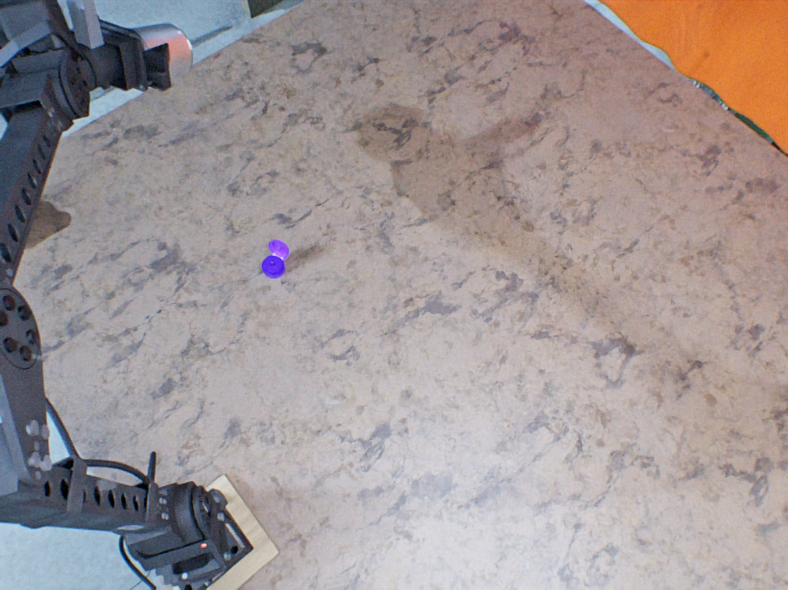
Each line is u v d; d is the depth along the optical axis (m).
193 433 0.884
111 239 1.008
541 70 1.185
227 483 0.843
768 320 0.983
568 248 1.026
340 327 0.957
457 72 1.176
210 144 1.091
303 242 1.016
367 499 0.854
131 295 0.969
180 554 0.677
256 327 0.953
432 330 0.959
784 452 0.897
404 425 0.897
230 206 1.040
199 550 0.683
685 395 0.928
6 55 0.648
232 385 0.914
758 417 0.917
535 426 0.902
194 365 0.925
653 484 0.873
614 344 0.958
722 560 0.834
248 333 0.948
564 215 1.052
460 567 0.822
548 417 0.908
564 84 1.172
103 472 0.858
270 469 0.866
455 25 1.227
